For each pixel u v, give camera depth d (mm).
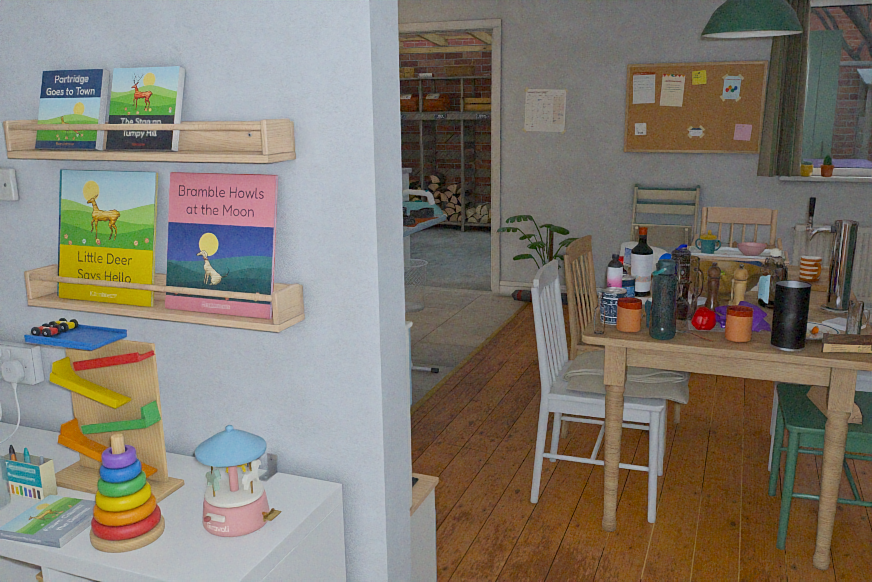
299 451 1629
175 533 1411
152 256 1593
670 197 5512
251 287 1510
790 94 5103
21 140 1625
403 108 9272
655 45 5393
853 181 5113
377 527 1601
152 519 1384
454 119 8885
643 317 2809
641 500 3049
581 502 3040
